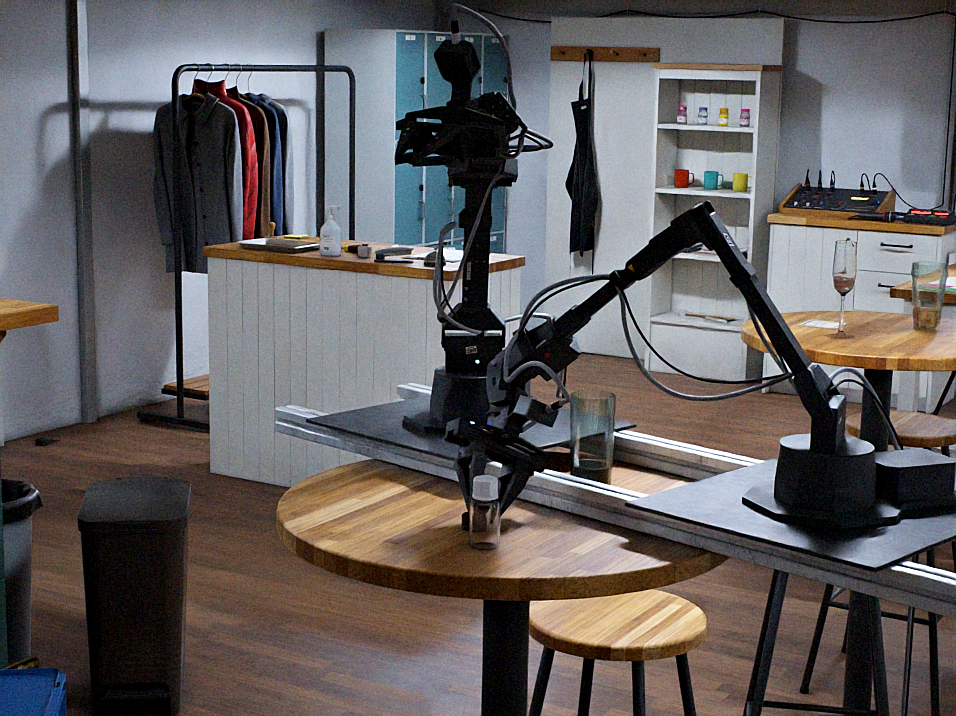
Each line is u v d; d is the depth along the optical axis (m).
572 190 9.267
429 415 2.591
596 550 2.088
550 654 2.780
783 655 4.683
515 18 9.315
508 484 2.241
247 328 6.351
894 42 8.339
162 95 7.637
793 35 8.600
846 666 3.974
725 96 8.709
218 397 6.480
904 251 7.871
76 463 6.675
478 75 9.085
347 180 8.601
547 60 9.364
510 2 9.340
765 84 8.376
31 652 4.586
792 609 5.077
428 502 2.295
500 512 2.187
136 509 4.116
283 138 7.436
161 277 7.773
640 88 8.974
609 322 9.291
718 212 8.830
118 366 7.580
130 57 7.421
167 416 7.376
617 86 9.043
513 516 2.234
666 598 2.889
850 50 8.457
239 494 6.260
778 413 7.895
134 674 4.131
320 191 8.811
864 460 2.088
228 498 6.201
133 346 7.654
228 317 6.391
